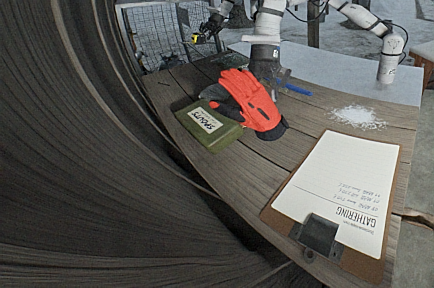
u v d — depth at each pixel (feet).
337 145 0.952
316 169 0.671
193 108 0.975
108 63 0.513
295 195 0.434
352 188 0.511
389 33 2.368
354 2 13.733
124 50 1.278
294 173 0.616
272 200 0.379
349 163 0.745
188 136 0.725
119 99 0.413
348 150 0.893
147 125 0.563
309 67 2.853
